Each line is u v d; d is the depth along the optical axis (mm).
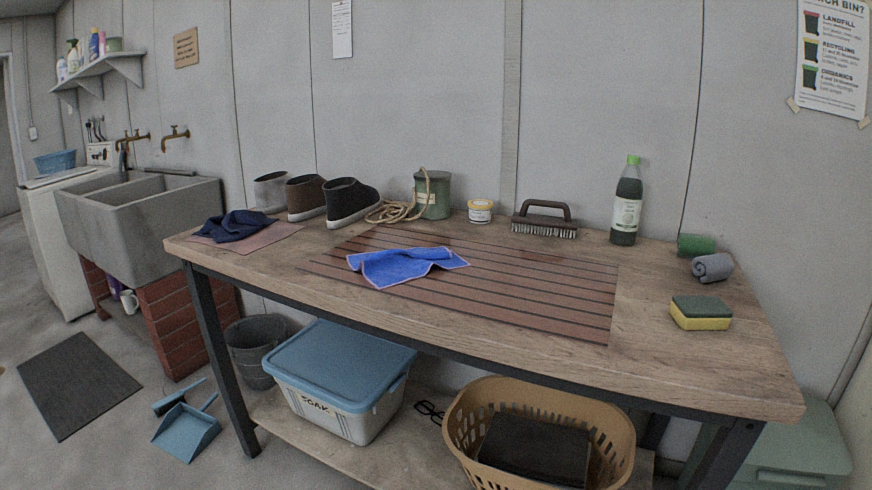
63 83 2011
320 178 1112
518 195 1102
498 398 1149
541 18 908
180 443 1282
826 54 598
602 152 956
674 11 755
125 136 1954
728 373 454
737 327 555
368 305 659
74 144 2742
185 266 995
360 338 1316
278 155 1487
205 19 1454
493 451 948
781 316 839
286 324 1828
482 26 984
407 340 684
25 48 2253
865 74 554
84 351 1722
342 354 1230
